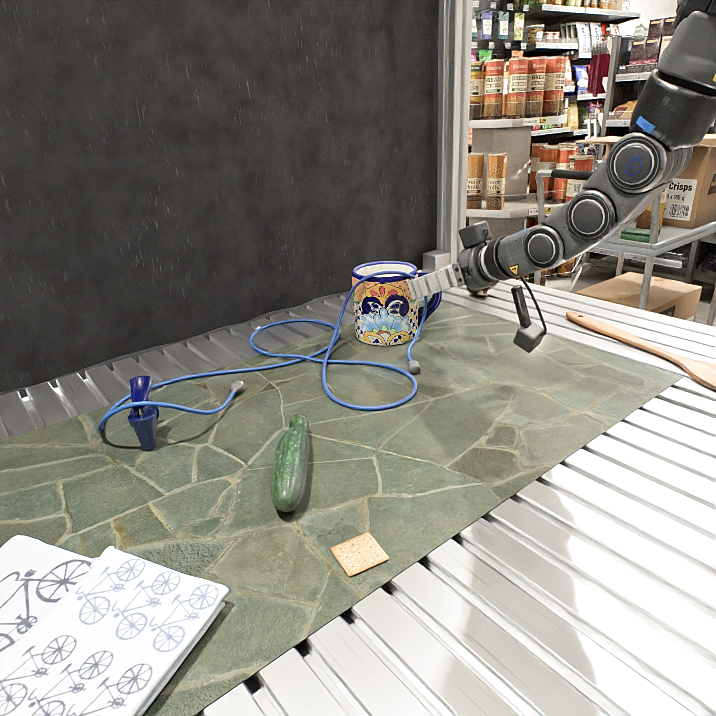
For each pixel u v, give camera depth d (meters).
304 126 0.836
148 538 0.432
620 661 0.322
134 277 0.743
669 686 0.310
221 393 0.647
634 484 0.463
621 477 0.472
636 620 0.345
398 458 0.512
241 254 0.827
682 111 0.395
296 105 0.816
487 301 0.892
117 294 0.737
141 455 0.538
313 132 0.847
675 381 0.618
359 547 0.409
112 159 0.682
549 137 5.848
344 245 0.942
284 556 0.408
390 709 0.302
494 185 2.397
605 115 3.406
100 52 0.638
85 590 0.363
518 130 2.549
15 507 0.475
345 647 0.338
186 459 0.528
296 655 0.335
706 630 0.336
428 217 1.045
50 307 0.685
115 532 0.440
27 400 0.684
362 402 0.611
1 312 0.650
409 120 0.952
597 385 0.619
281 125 0.803
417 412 0.585
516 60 2.267
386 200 0.971
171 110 0.707
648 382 0.619
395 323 0.733
